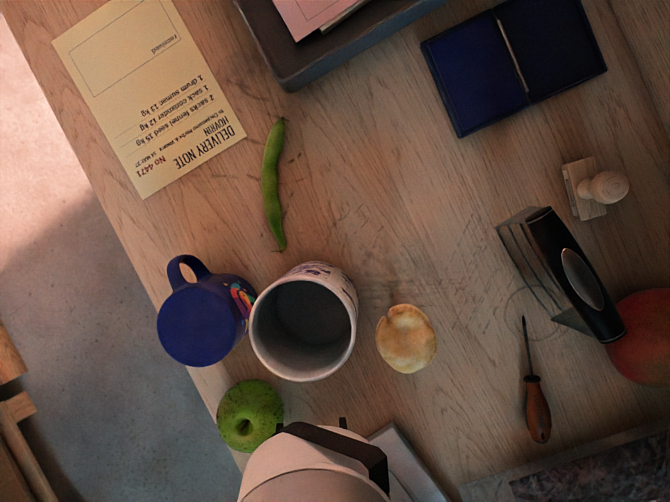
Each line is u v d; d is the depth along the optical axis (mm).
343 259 528
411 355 444
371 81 502
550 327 513
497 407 530
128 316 1508
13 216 1508
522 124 492
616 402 515
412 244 518
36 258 1517
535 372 521
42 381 1567
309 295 527
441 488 541
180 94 523
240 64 514
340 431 242
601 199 429
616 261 498
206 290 443
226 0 508
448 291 520
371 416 546
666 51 426
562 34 476
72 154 1463
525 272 509
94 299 1513
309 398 551
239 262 541
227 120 521
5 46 1445
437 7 487
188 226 542
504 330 519
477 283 516
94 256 1496
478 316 520
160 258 550
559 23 475
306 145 517
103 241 1487
